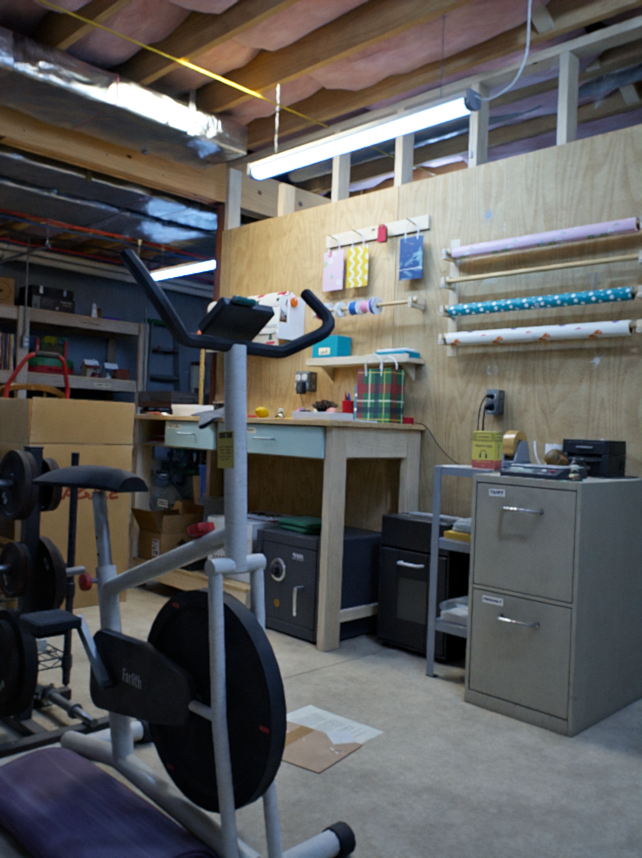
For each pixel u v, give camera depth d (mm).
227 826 1324
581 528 2171
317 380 3782
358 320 3598
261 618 1441
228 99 3581
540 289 2924
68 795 1533
